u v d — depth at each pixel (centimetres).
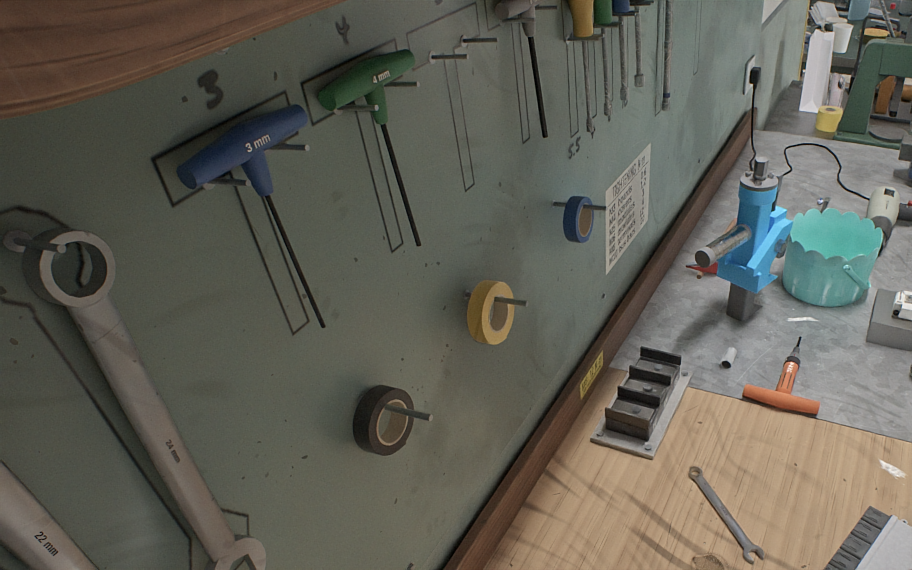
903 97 239.4
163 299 39.1
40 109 12.4
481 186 68.9
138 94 34.4
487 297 68.3
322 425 55.4
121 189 34.9
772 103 240.2
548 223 85.9
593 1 79.6
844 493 98.5
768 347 124.6
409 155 57.0
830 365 119.9
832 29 309.0
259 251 44.9
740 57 165.1
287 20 16.8
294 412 52.0
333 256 51.7
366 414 56.8
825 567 84.8
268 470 50.9
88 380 35.8
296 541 55.9
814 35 231.5
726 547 92.6
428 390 69.1
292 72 43.5
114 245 35.3
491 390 82.5
